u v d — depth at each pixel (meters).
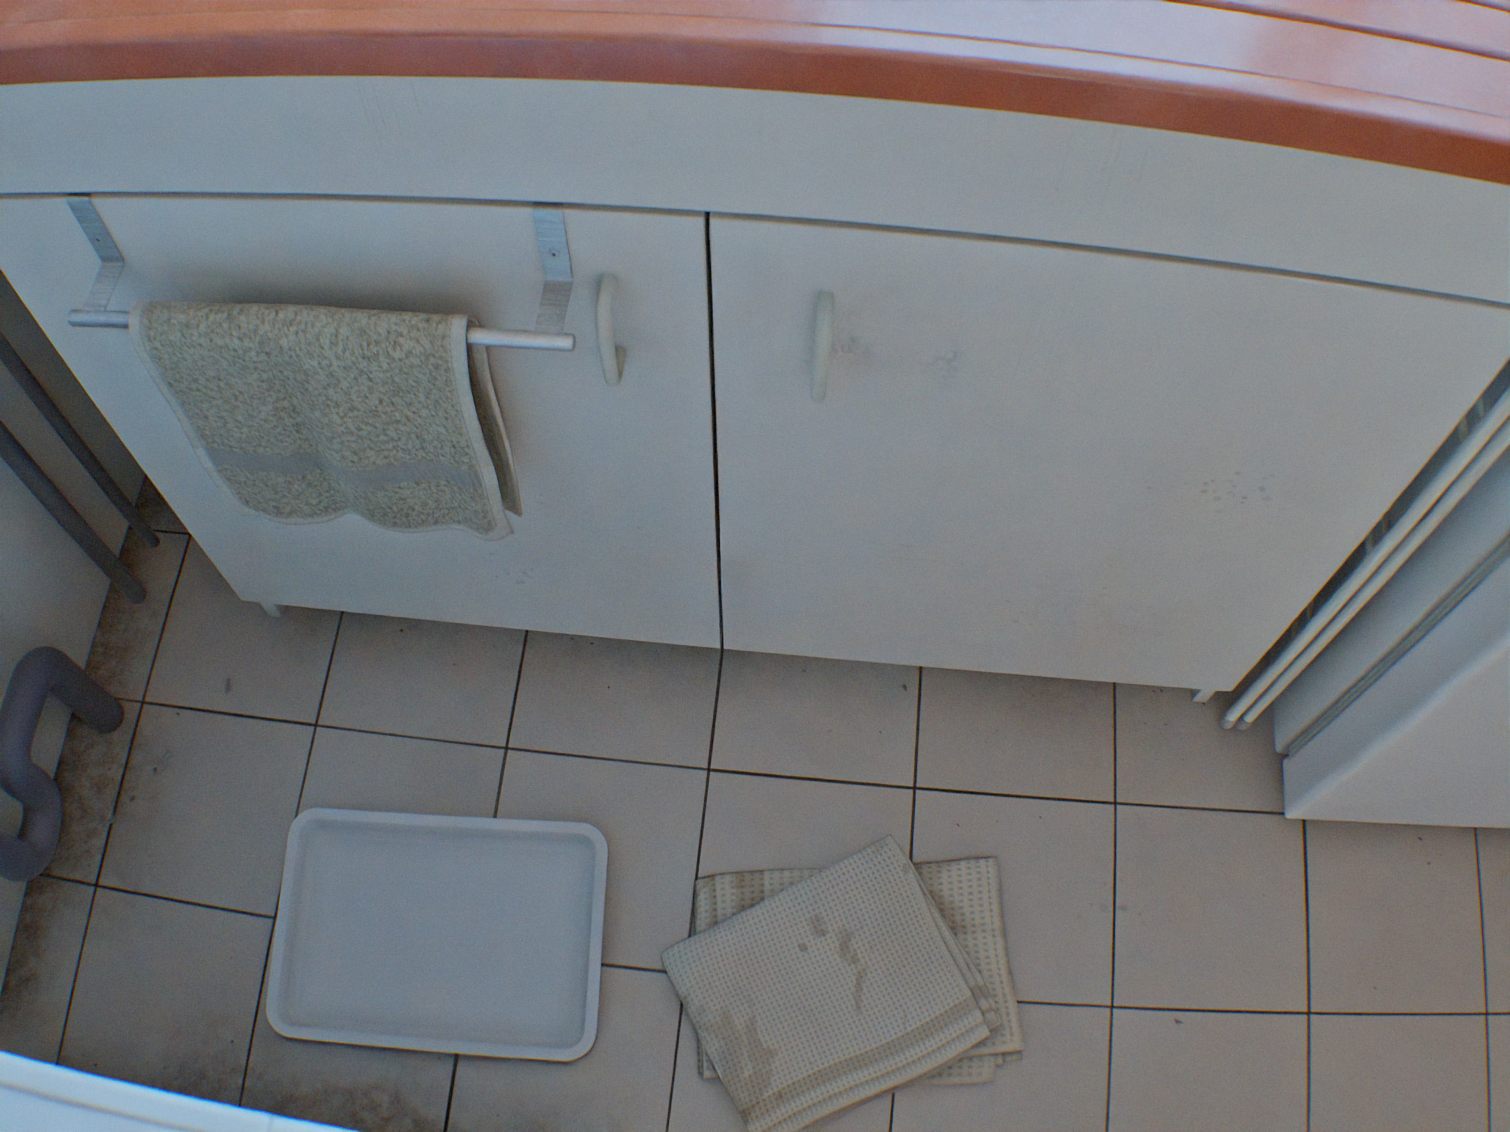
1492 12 0.612
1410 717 0.963
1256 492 0.908
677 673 1.344
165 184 0.734
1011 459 0.910
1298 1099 1.130
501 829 1.246
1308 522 0.936
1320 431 0.830
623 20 0.594
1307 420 0.821
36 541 1.239
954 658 1.230
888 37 0.586
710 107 0.647
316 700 1.337
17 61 0.621
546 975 1.205
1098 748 1.297
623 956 1.216
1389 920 1.203
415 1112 1.150
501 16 0.598
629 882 1.248
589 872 1.247
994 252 0.720
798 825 1.270
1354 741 1.063
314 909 1.234
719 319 0.806
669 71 0.605
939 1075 1.150
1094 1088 1.146
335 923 1.228
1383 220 0.647
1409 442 0.826
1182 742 1.296
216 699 1.339
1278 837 1.247
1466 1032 1.146
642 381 0.876
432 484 0.914
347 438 0.849
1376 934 1.197
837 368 0.838
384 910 1.234
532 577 1.170
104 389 0.953
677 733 1.315
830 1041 1.147
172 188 0.737
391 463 0.883
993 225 0.701
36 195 0.753
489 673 1.348
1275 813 1.259
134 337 0.781
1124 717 1.310
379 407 0.825
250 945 1.222
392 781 1.297
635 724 1.320
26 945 1.219
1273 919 1.210
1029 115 0.624
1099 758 1.292
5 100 0.672
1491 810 1.140
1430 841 1.237
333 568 1.202
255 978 1.207
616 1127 1.144
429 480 0.909
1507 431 0.787
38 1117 0.366
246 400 0.833
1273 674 1.170
